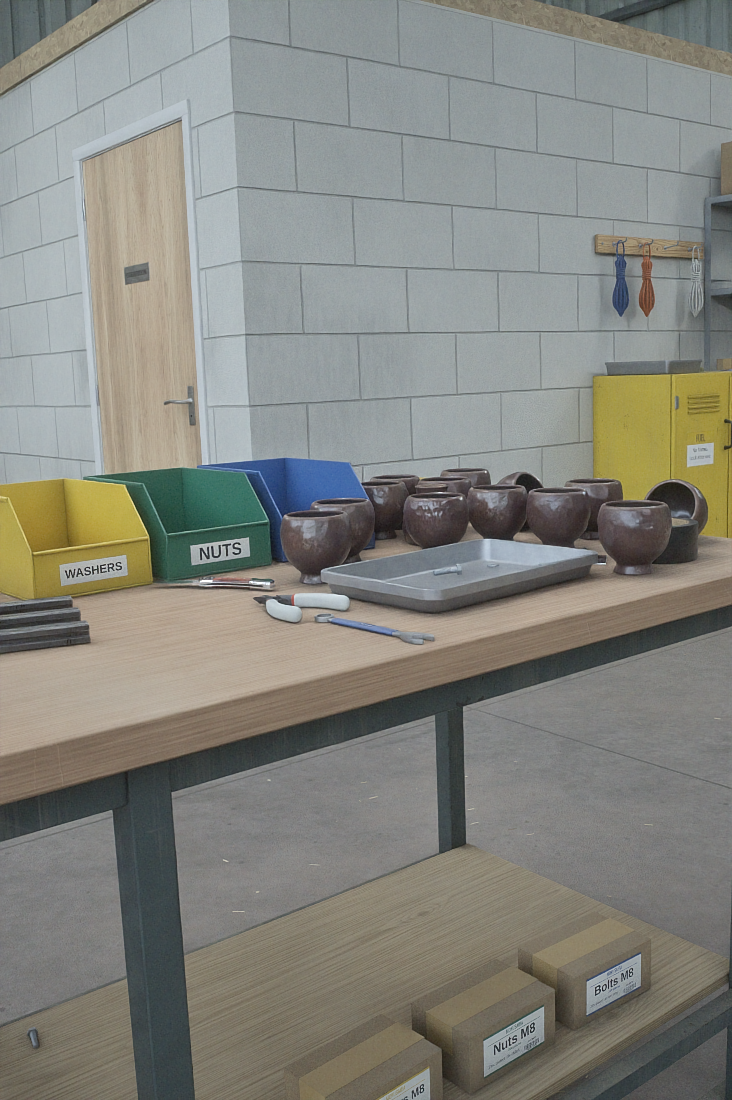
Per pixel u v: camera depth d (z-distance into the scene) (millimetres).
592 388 5005
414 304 4299
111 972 2071
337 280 4058
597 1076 1403
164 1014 947
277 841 2636
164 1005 946
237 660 1014
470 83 4360
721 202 5318
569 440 4944
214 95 3795
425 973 1632
